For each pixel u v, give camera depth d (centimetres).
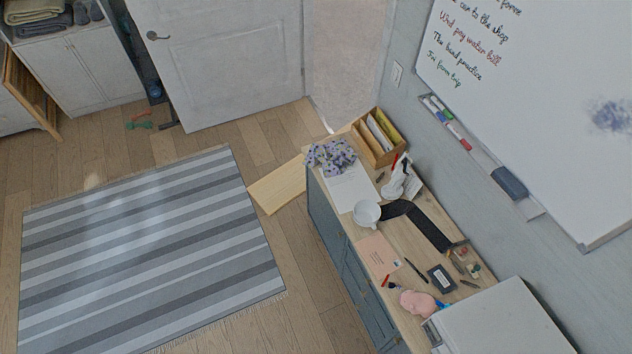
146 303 210.7
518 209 106.1
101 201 252.2
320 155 172.3
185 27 220.4
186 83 252.9
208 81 258.4
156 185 260.2
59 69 264.1
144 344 197.6
